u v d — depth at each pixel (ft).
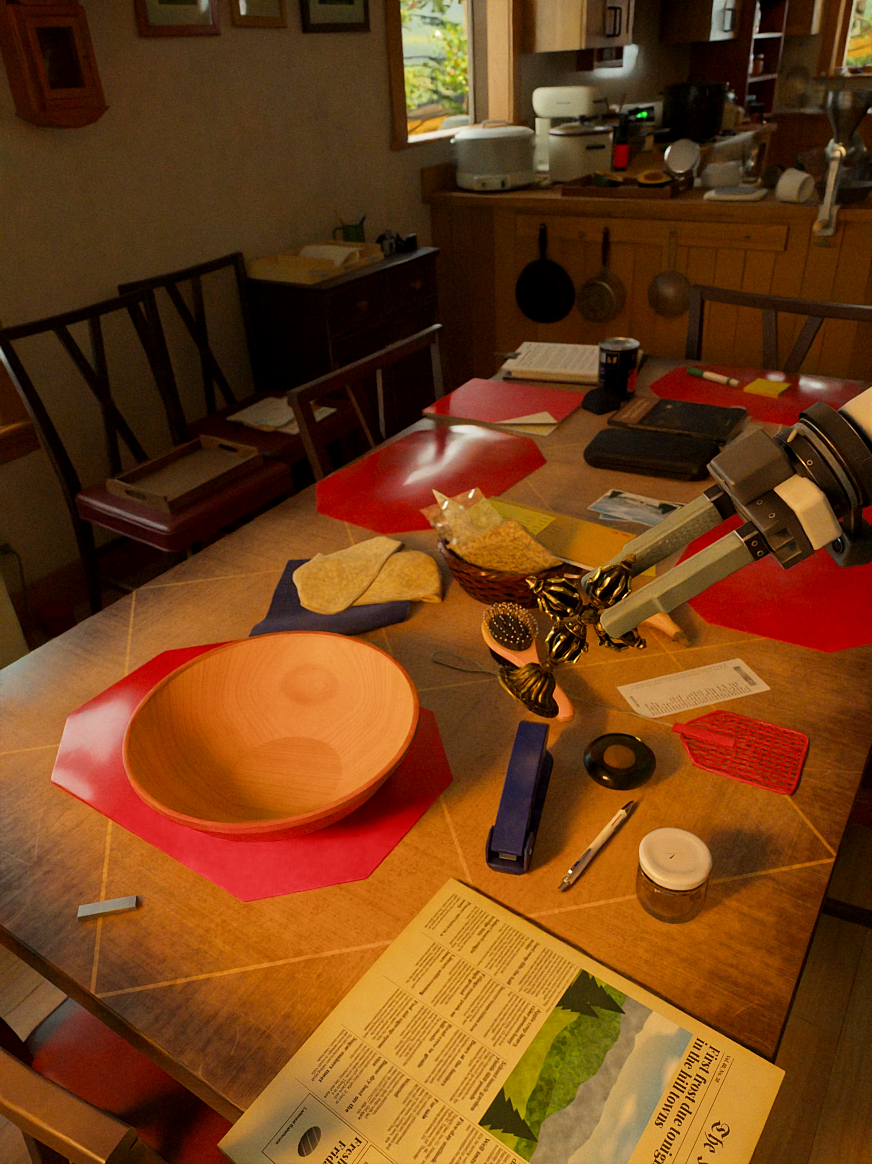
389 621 3.815
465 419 5.954
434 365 6.380
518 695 1.835
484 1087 2.080
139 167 8.193
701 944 2.414
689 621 3.756
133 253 8.375
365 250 10.084
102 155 7.845
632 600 1.749
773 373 6.420
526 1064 2.122
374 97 10.690
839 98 8.695
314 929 2.522
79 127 7.272
